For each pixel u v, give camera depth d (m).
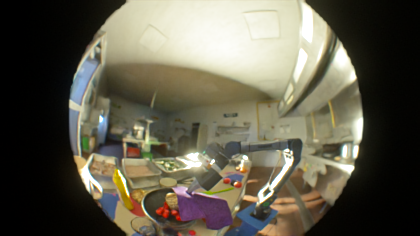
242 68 1.851
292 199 0.524
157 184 0.349
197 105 4.738
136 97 3.552
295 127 2.396
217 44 1.245
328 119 0.799
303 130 2.166
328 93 0.628
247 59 1.535
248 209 0.248
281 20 0.378
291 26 0.375
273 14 0.339
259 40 0.981
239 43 1.161
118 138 2.626
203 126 3.972
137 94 3.210
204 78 2.397
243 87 2.695
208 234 0.083
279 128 2.728
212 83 2.627
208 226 0.116
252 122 3.368
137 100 3.995
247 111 3.581
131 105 3.868
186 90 3.133
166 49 1.249
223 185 0.499
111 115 2.474
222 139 3.823
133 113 4.026
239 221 0.463
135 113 4.169
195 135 4.108
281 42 0.824
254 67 1.734
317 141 1.197
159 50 1.223
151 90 2.988
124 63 1.139
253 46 1.158
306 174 0.703
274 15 0.349
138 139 1.783
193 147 3.900
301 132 2.203
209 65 1.860
